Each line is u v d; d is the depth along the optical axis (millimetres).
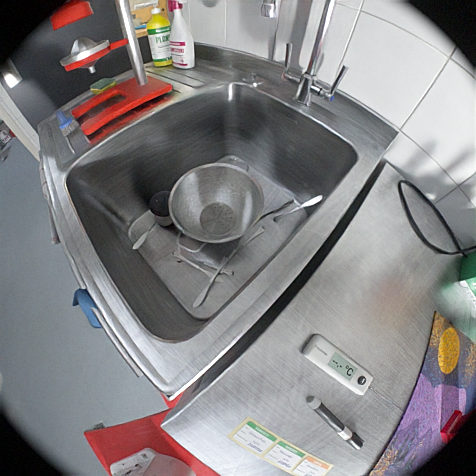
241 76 453
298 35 303
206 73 471
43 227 1158
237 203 558
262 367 208
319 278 257
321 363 195
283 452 156
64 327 890
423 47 148
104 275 214
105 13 586
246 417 180
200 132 509
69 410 665
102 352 867
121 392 784
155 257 516
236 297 214
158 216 480
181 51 427
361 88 311
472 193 236
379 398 183
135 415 736
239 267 517
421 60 170
